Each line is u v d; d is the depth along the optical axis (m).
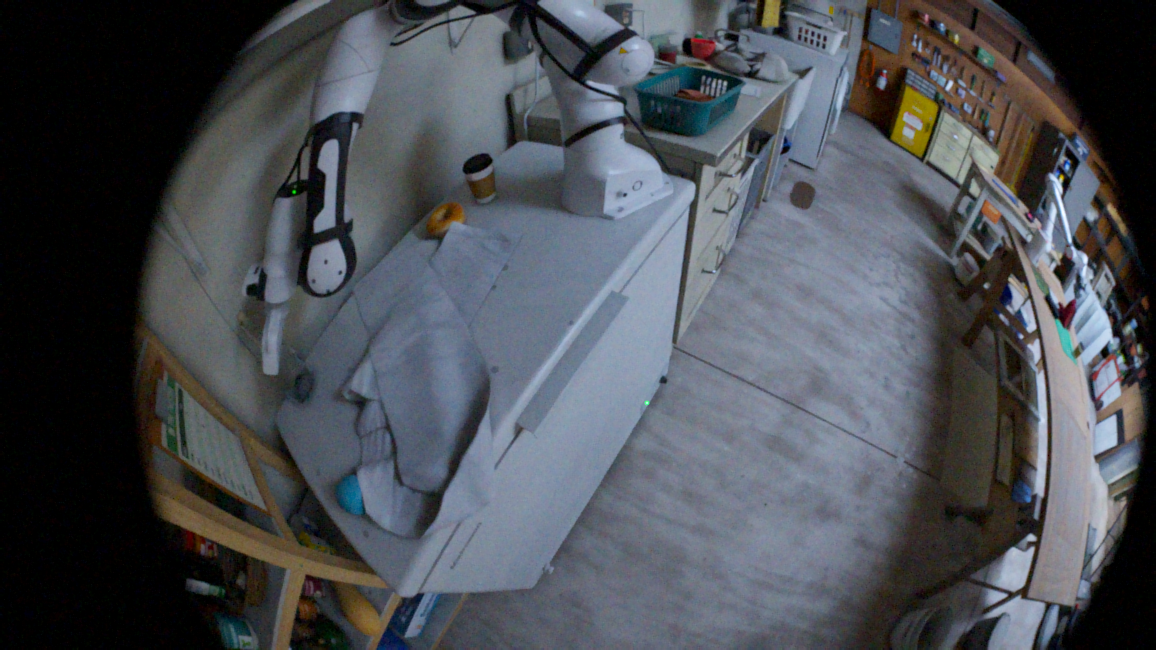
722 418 1.440
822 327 1.646
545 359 0.571
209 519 0.124
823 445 1.384
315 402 0.519
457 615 1.038
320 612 0.503
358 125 0.290
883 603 1.038
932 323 1.693
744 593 1.124
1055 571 0.324
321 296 0.367
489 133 0.889
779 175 2.100
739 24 1.806
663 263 0.851
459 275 0.647
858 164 2.458
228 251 0.292
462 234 0.697
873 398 1.478
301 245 0.306
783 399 1.480
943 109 2.004
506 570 0.781
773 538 1.219
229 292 0.333
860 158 2.525
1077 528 0.365
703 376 1.522
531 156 0.844
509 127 0.942
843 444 1.383
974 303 1.806
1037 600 0.313
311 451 0.473
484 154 0.680
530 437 0.621
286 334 0.556
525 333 0.592
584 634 1.049
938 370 1.550
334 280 0.364
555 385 0.569
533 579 1.050
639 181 0.709
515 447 0.584
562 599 1.111
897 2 1.323
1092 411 1.316
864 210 2.124
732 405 1.465
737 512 1.270
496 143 0.938
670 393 1.486
